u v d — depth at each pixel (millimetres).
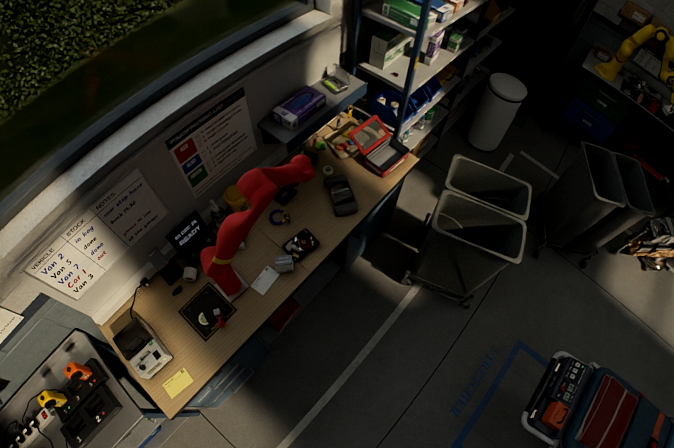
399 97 2077
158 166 1240
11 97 3376
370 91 2249
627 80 2542
